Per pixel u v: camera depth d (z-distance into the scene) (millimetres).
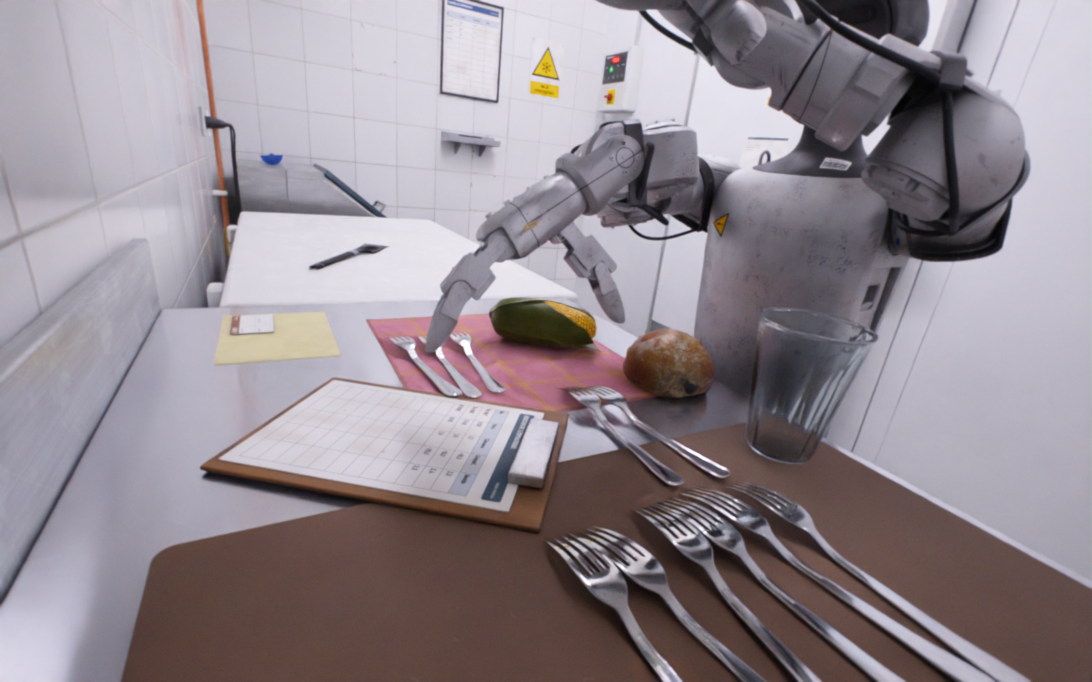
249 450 364
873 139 1572
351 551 289
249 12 2108
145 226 697
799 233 528
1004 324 1403
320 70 2296
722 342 629
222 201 1666
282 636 236
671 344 538
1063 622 295
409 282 966
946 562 334
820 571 314
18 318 329
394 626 247
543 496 348
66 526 289
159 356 512
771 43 321
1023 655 269
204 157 1518
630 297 2863
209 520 305
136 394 436
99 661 219
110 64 601
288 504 325
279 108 2275
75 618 237
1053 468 1338
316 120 2358
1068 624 293
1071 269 1276
